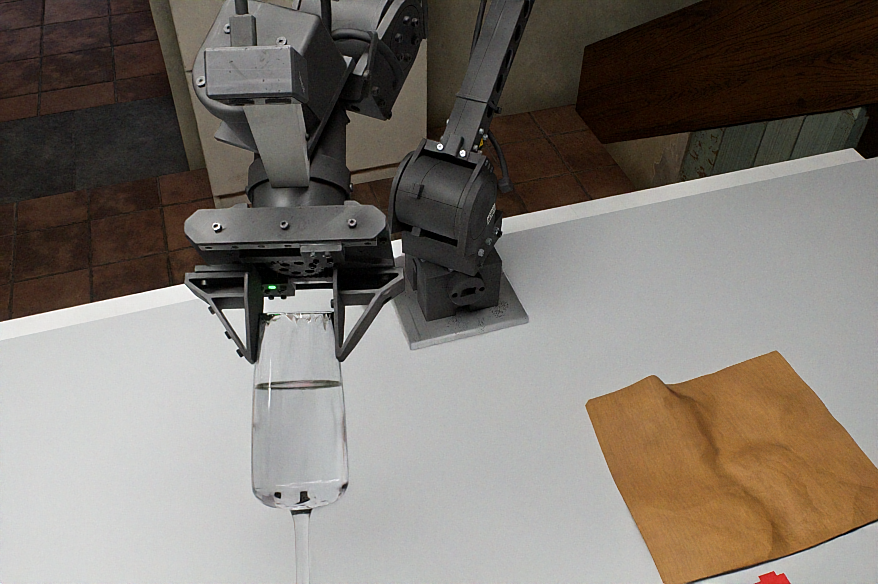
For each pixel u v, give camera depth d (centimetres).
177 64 222.6
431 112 260.3
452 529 73.3
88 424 80.5
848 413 83.0
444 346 88.5
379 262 47.8
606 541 72.7
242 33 39.2
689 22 199.8
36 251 220.6
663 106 219.7
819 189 109.0
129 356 86.7
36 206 233.9
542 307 92.8
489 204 81.1
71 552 71.0
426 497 75.6
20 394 82.9
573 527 73.6
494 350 88.2
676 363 87.3
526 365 86.8
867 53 148.3
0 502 74.2
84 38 302.4
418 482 76.6
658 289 95.2
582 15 252.9
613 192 242.8
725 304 93.6
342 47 51.6
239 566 70.4
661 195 107.9
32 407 81.8
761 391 83.7
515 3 79.8
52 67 287.7
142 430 80.1
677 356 88.0
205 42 44.7
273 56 37.7
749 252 99.9
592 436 80.6
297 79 38.7
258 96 38.1
